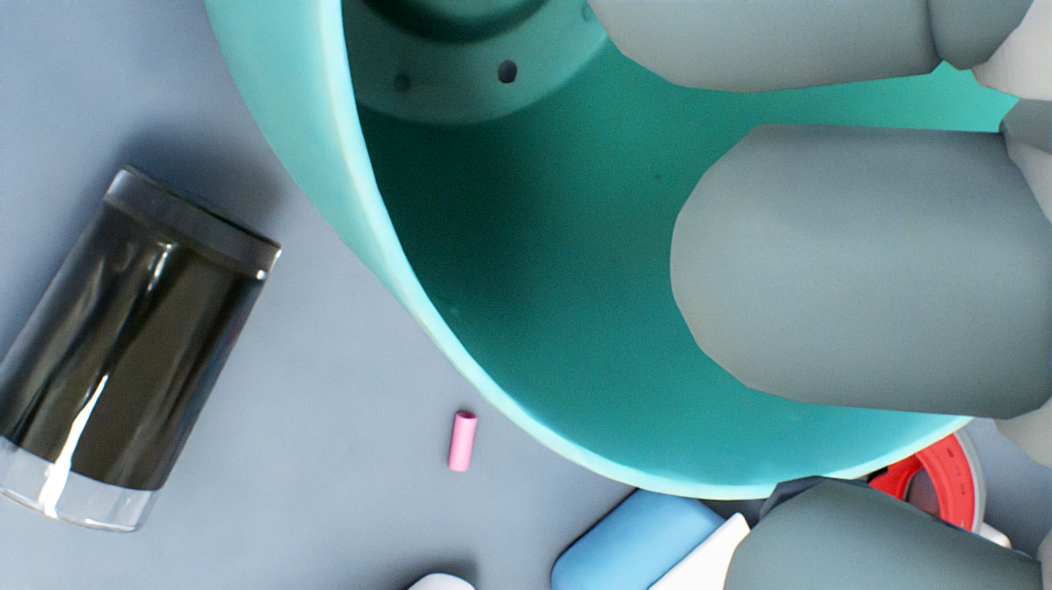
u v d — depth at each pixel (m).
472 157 0.542
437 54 0.537
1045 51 0.082
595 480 0.663
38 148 0.479
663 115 0.554
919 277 0.100
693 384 0.427
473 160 0.541
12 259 0.487
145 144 0.497
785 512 0.119
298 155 0.337
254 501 0.569
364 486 0.594
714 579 0.633
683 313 0.115
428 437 0.603
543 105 0.565
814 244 0.103
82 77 0.479
